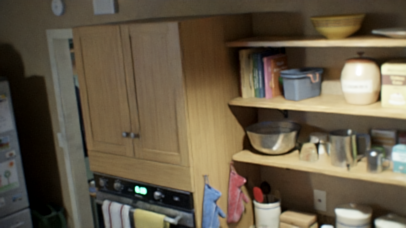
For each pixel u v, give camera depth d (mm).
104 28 2643
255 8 2787
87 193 4297
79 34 2774
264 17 2766
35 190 4584
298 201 2906
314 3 2573
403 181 2194
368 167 2309
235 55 2716
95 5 3484
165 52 2435
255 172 2972
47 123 4228
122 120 2722
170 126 2528
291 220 2750
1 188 3796
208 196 2552
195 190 2545
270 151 2633
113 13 3461
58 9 3744
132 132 2696
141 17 3313
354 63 2290
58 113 4079
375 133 2456
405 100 2187
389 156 2442
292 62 2726
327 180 2762
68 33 3775
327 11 2541
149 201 2786
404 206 2529
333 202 2770
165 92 2495
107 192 2970
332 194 2763
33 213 4195
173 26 2359
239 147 2819
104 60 2709
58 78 3984
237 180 2711
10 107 3809
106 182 2928
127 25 2537
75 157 4168
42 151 4369
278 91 2666
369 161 2297
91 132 2905
